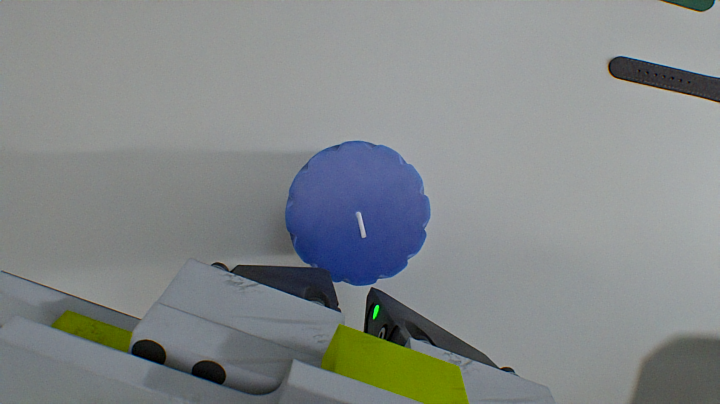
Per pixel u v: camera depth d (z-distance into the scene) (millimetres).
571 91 329
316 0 314
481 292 334
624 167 335
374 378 86
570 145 331
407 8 318
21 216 310
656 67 330
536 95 328
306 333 108
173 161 314
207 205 318
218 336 94
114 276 316
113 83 309
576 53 328
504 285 335
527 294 336
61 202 311
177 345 88
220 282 112
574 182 333
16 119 306
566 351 341
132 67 309
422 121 324
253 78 314
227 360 90
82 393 79
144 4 307
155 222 316
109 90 309
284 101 317
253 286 116
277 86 316
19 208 310
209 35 311
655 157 336
